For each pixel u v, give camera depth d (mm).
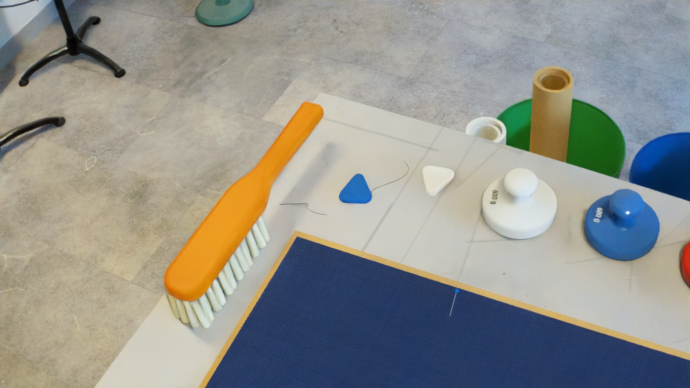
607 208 828
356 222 877
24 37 2759
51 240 2169
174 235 2133
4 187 2325
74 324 1981
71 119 2483
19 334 1977
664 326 753
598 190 870
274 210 900
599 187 872
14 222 2228
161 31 2722
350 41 2570
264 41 2618
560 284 799
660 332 750
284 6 2731
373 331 784
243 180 852
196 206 2190
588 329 758
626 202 791
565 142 1195
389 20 2620
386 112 980
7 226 2222
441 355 759
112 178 2294
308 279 832
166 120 2425
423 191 895
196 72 2555
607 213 824
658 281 787
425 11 2633
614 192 804
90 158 2358
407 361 759
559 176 888
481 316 782
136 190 2253
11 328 1991
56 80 2623
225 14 2696
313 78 2473
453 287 807
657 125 2206
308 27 2640
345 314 800
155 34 2716
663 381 713
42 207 2253
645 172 1669
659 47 2418
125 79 2577
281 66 2526
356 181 905
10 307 2035
